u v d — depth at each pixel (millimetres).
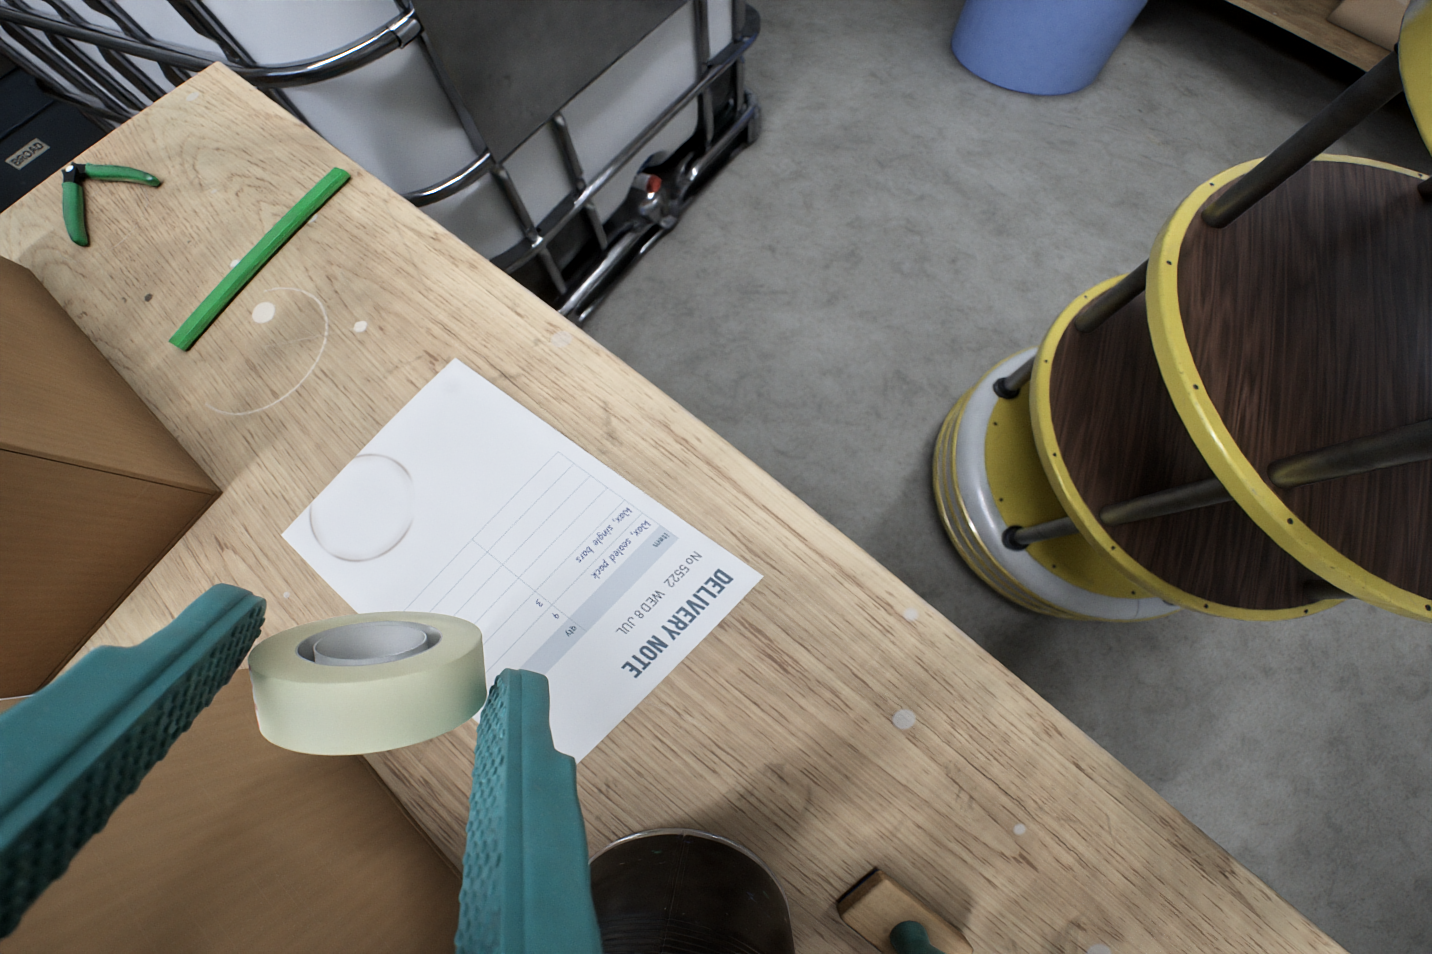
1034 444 870
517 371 286
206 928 129
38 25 527
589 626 252
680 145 1127
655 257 1229
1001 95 1333
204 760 171
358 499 273
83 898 112
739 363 1149
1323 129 320
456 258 309
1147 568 581
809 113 1335
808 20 1447
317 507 274
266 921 143
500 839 82
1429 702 891
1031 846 216
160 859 134
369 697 103
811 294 1184
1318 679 921
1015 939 206
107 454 221
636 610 253
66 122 1141
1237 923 200
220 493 278
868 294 1179
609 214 1055
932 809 224
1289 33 1383
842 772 230
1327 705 907
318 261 317
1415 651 918
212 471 283
